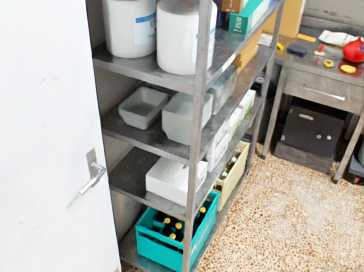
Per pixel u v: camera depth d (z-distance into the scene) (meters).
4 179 0.887
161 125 1.435
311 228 2.293
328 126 2.442
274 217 2.354
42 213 1.068
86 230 1.336
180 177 1.532
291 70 2.231
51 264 1.198
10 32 0.762
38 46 0.846
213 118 1.484
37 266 1.129
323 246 2.190
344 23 2.528
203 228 1.894
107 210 1.433
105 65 1.211
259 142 2.935
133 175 1.661
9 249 0.984
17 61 0.805
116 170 1.681
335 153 2.864
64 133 1.041
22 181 0.948
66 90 0.988
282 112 3.068
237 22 1.393
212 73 1.166
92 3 1.225
